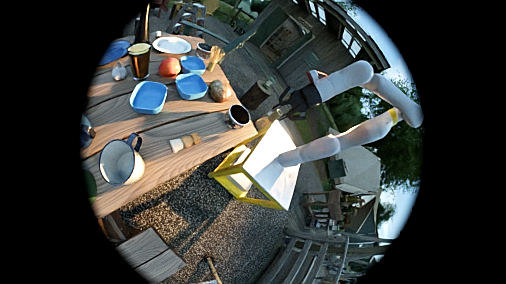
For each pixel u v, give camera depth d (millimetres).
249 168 433
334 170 3342
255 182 453
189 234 620
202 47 347
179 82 276
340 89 223
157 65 242
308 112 4583
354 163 3696
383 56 705
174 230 561
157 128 216
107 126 114
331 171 3432
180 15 662
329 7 854
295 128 2691
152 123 209
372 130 239
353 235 1024
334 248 660
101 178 80
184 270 409
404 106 107
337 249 623
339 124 32449
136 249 152
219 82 337
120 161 129
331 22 1470
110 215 145
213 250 665
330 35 1954
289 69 3517
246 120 364
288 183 572
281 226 1267
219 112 367
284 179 560
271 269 783
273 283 568
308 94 267
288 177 591
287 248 967
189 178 816
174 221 596
